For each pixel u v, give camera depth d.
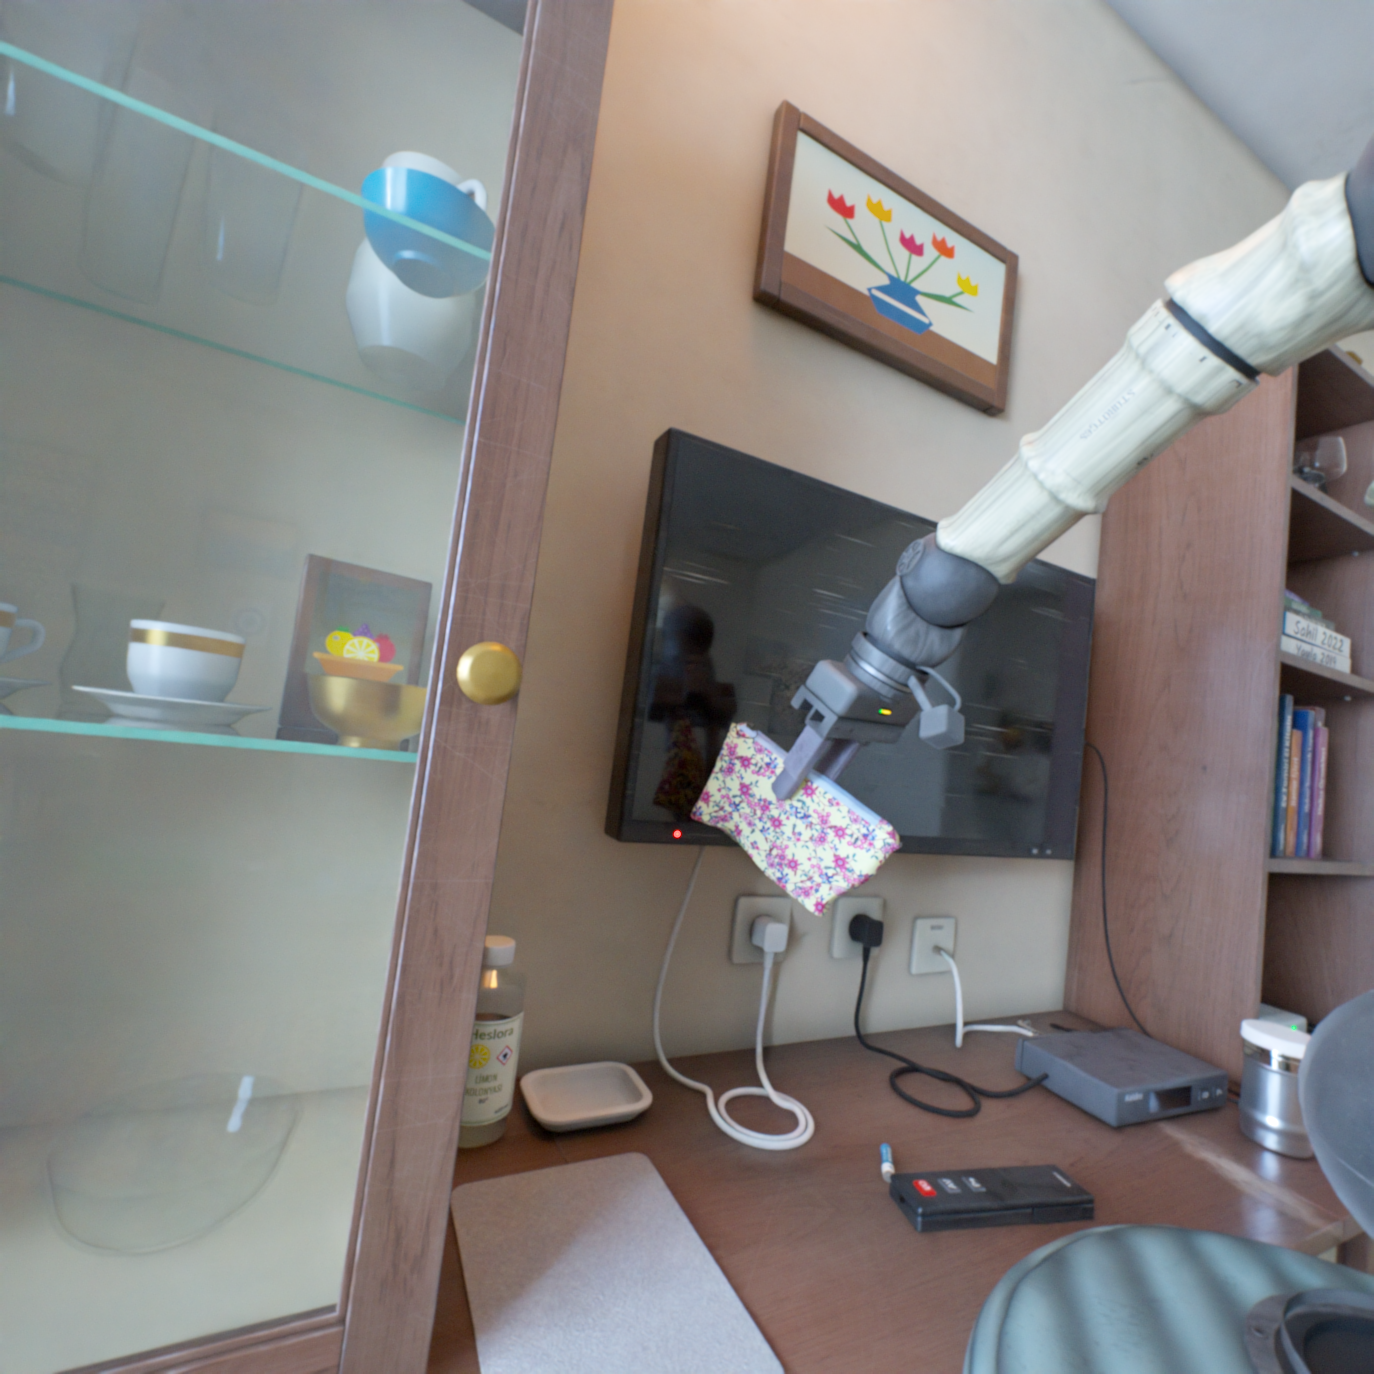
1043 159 1.100
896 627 0.516
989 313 1.007
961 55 1.012
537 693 0.708
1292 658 0.951
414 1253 0.356
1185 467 1.056
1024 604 0.918
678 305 0.788
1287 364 0.341
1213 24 1.199
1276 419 0.955
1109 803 1.089
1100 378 0.394
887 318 0.912
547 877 0.712
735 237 0.824
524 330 0.385
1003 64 1.056
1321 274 0.299
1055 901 1.104
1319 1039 0.265
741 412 0.827
